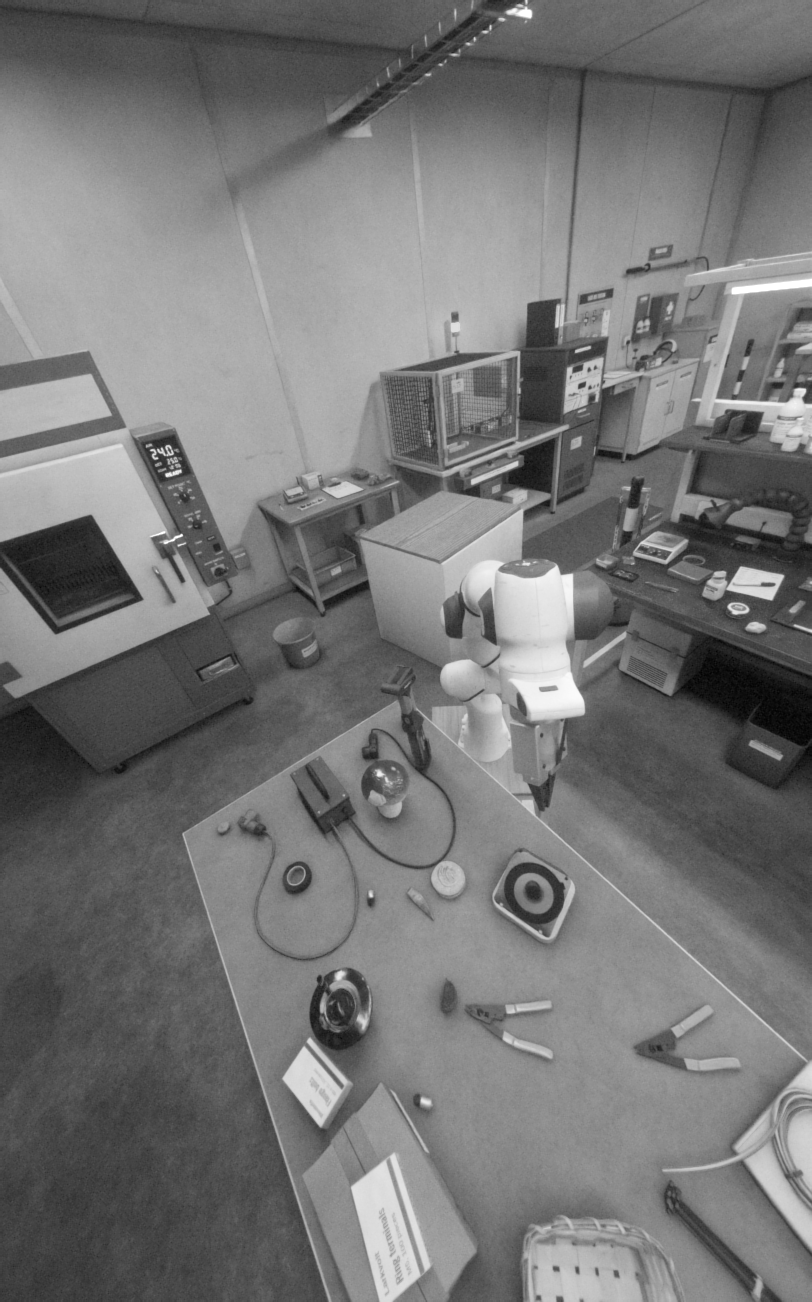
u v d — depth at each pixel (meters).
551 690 0.500
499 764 1.435
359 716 2.474
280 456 3.198
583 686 2.422
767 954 1.408
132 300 2.375
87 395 1.594
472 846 1.040
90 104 2.005
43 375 1.507
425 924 0.925
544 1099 0.705
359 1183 0.572
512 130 3.128
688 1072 0.706
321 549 3.742
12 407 1.497
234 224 2.480
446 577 2.243
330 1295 0.591
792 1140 0.627
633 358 4.581
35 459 1.590
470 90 2.864
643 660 2.276
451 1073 0.743
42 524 1.611
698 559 1.908
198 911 1.756
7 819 2.244
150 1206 1.172
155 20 1.985
